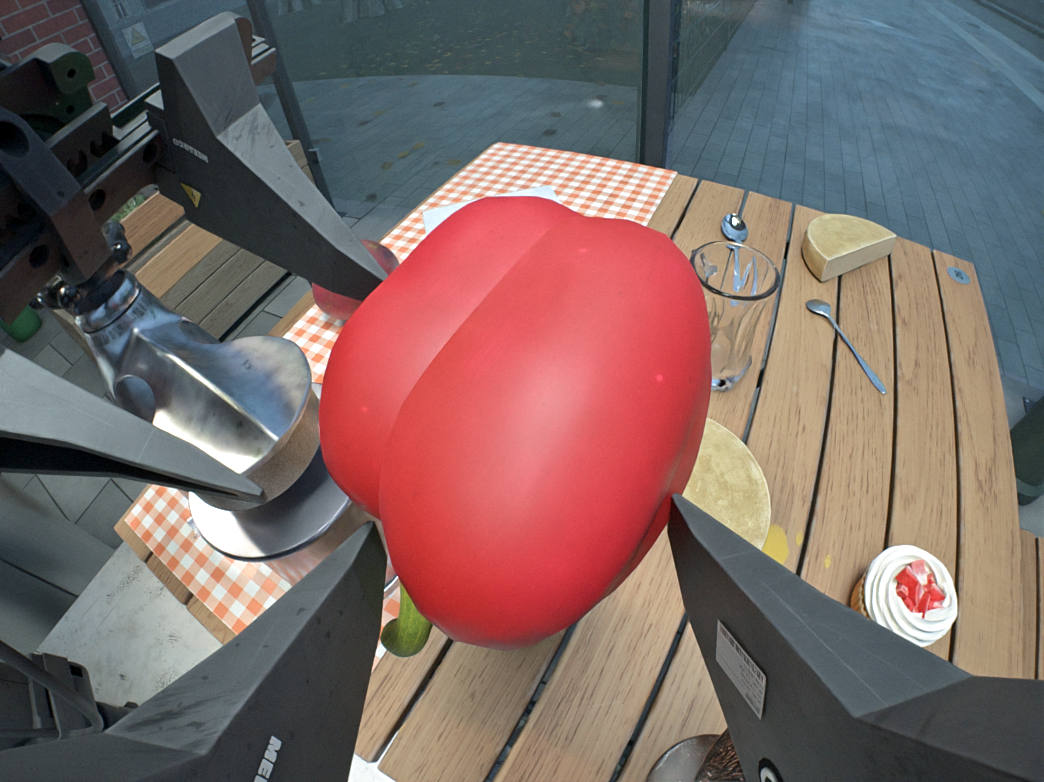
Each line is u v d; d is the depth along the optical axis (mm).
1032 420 866
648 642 278
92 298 218
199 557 335
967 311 421
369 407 76
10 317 89
